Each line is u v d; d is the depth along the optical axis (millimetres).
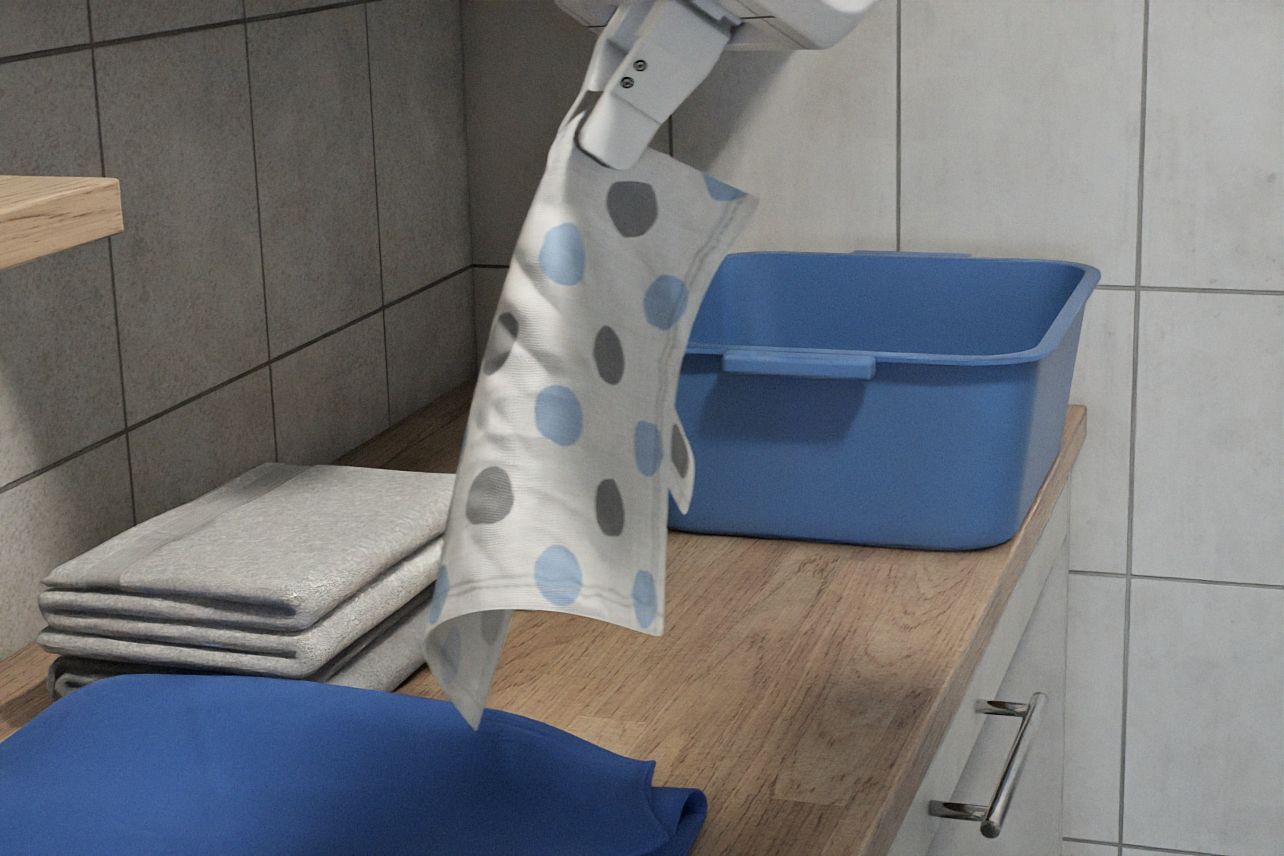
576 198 630
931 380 1391
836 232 1841
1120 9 1722
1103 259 1776
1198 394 1779
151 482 1447
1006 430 1402
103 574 1128
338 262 1697
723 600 1358
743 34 608
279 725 1058
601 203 637
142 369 1428
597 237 637
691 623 1319
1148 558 1826
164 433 1459
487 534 608
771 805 1064
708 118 1852
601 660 1262
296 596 1089
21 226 777
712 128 1853
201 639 1113
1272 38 1691
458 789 1024
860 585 1378
